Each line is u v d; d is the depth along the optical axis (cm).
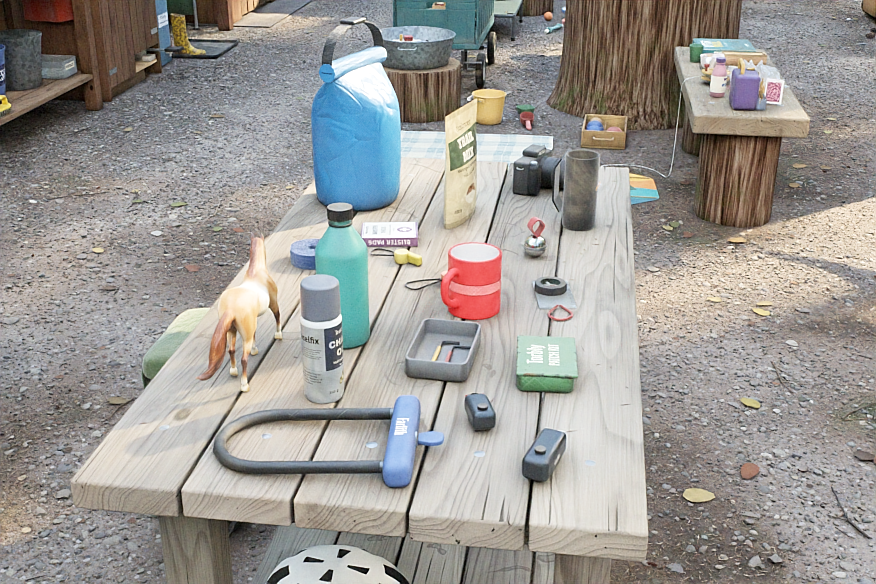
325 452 126.4
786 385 302.4
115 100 598.4
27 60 528.9
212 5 803.8
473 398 131.9
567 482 120.8
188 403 136.7
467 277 156.7
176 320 235.2
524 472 119.7
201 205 439.3
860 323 340.0
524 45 747.0
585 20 551.2
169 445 127.6
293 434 130.0
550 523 113.8
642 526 113.4
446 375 141.4
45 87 540.2
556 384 138.6
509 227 195.4
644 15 530.3
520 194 211.8
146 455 125.6
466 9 602.4
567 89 575.9
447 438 129.3
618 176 223.1
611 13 537.6
